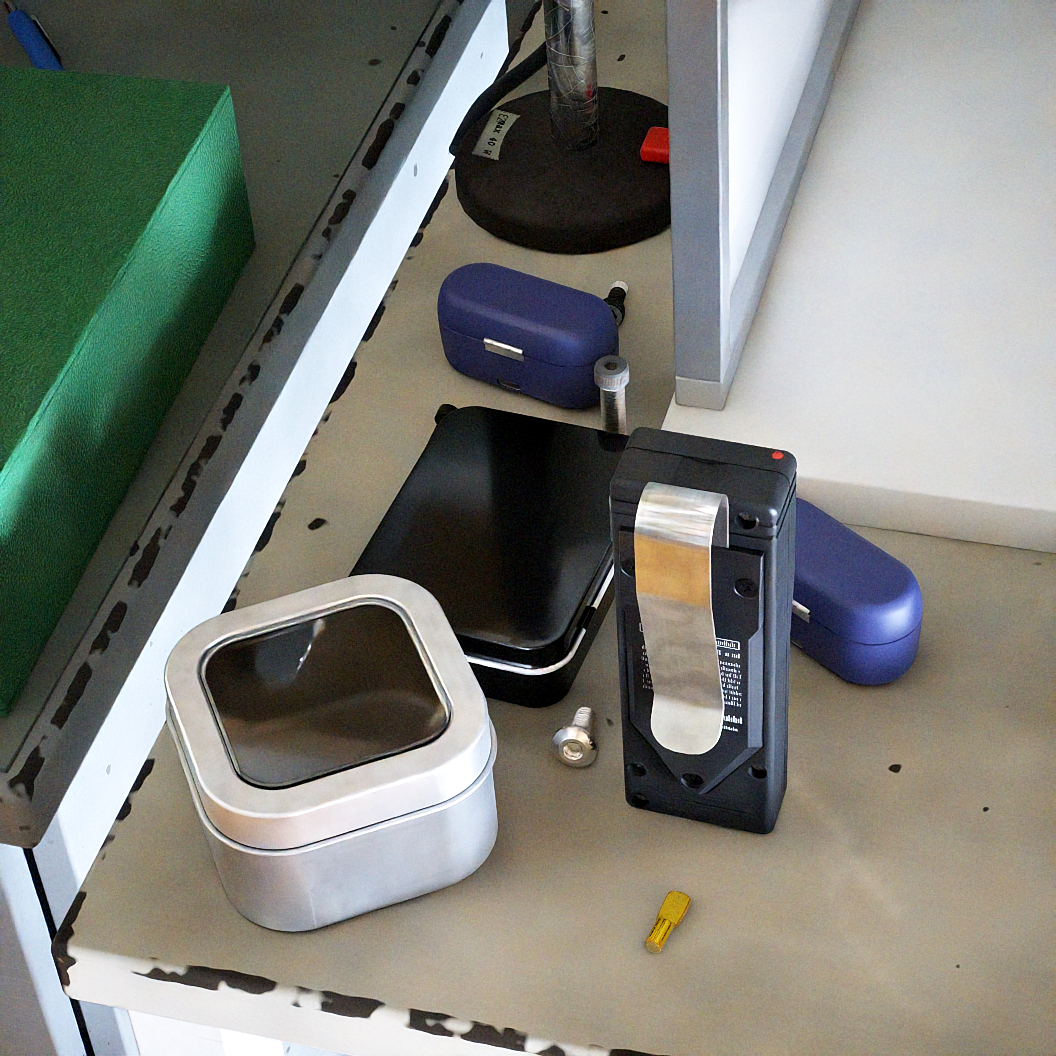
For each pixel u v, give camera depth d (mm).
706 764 671
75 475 772
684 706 654
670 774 686
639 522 598
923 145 902
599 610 751
